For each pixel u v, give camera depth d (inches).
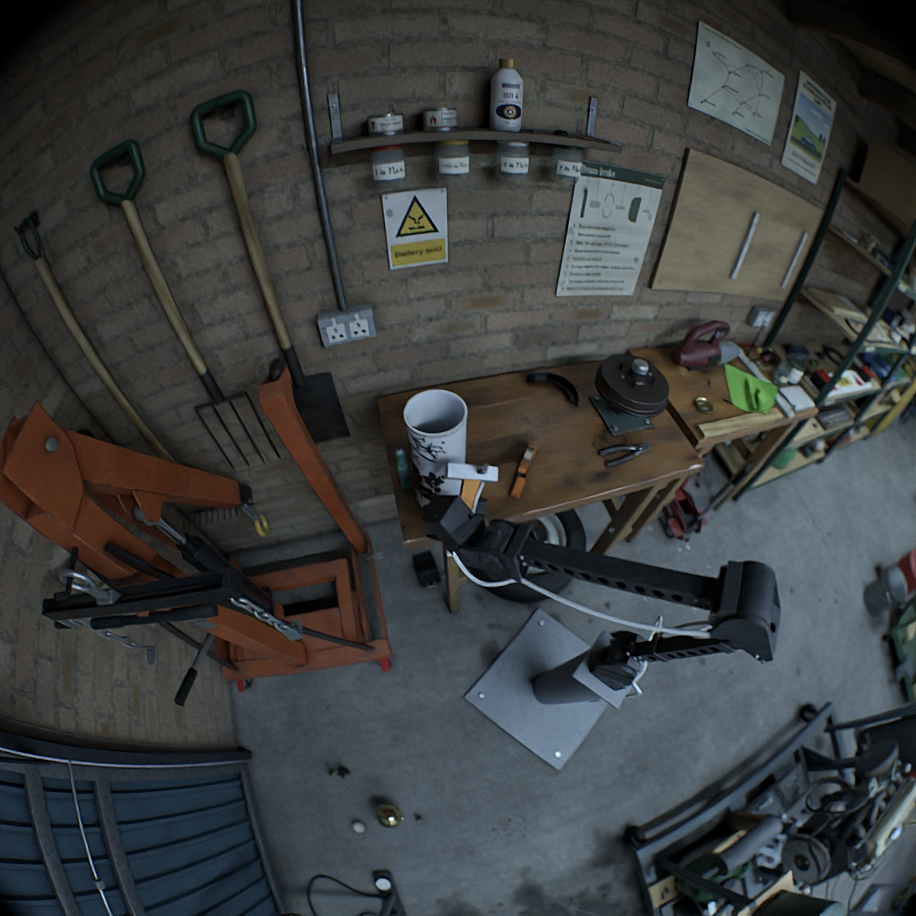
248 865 30.75
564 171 25.34
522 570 23.67
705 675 54.11
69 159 11.38
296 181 24.03
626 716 51.68
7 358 17.47
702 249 37.25
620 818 41.46
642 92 20.88
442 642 60.02
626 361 39.98
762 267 40.36
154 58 8.85
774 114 19.55
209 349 34.22
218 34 10.00
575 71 19.42
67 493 14.31
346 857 38.26
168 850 19.81
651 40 15.47
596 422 42.34
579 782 45.97
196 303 29.56
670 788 43.27
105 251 20.55
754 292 44.54
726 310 48.07
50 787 10.78
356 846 39.65
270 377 30.32
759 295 45.19
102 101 9.17
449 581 48.47
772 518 71.88
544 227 33.53
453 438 27.56
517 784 46.45
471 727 52.02
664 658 22.97
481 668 57.52
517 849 39.85
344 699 54.06
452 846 40.43
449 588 50.92
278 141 20.46
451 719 52.77
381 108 20.69
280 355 38.15
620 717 51.68
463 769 48.08
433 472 30.39
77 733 18.24
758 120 20.98
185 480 30.45
